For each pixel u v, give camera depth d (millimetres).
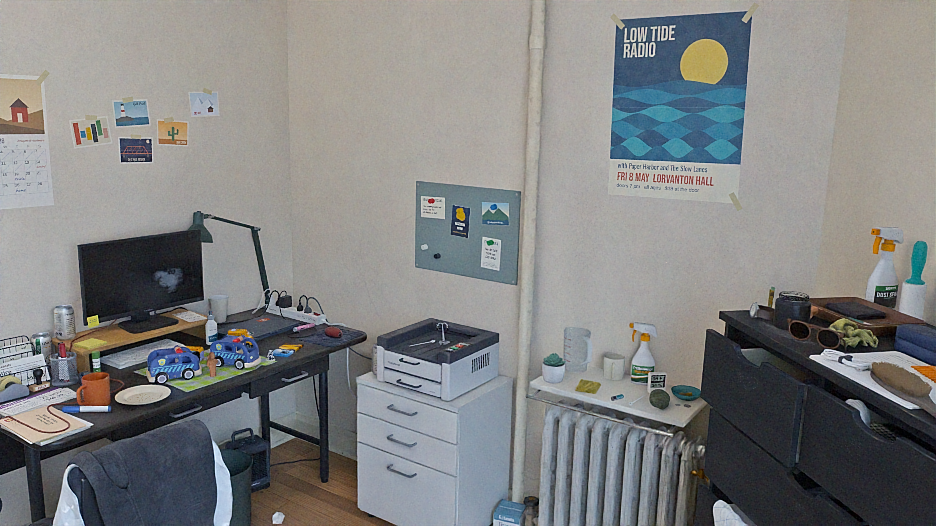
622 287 2778
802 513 1629
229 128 3365
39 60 2666
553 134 2844
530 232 2870
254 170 3512
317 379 3812
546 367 2700
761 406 1722
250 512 3075
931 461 1263
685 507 2478
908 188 2007
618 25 2632
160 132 3085
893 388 1397
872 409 1478
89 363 2808
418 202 3249
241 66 3373
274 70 3528
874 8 2123
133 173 3018
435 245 3232
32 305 2763
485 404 2938
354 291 3568
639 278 2734
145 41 2983
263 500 3301
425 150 3200
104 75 2866
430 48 3105
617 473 2675
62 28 2716
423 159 3213
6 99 2593
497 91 2954
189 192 3241
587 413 2541
